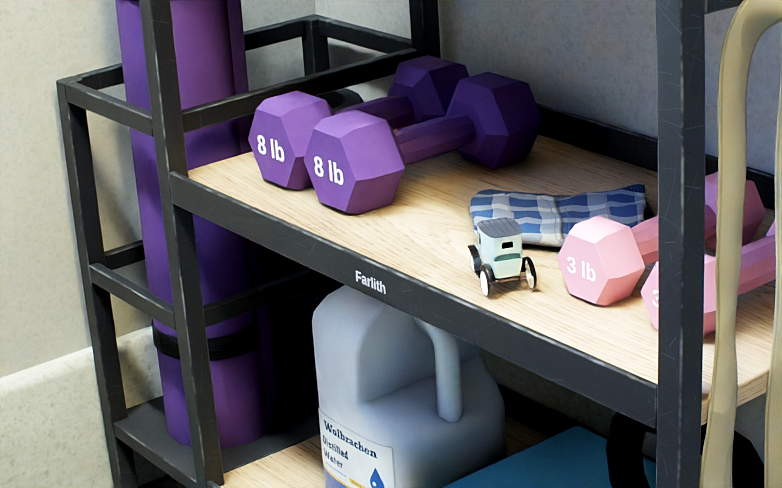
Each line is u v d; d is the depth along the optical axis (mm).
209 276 1667
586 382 1126
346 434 1549
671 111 987
